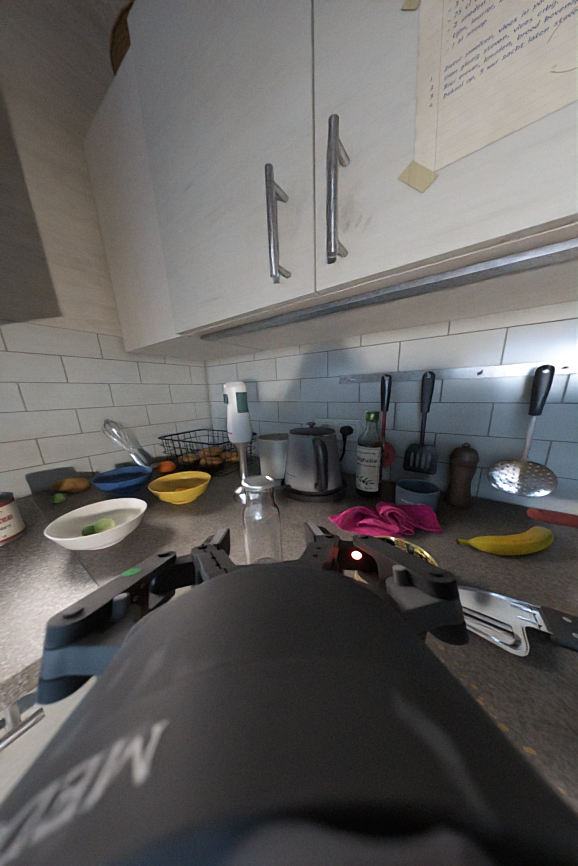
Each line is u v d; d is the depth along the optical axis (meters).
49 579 0.349
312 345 0.733
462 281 0.312
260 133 0.348
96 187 0.667
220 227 0.429
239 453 0.567
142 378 0.853
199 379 1.037
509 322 0.475
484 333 0.500
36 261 0.618
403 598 0.084
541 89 0.201
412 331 0.573
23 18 0.557
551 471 0.462
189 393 1.007
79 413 0.723
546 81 0.199
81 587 0.333
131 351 0.796
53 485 0.639
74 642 0.071
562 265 0.295
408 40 0.240
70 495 0.647
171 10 0.384
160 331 0.651
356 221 0.304
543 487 0.475
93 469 0.768
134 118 0.518
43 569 0.370
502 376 0.497
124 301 0.725
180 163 0.448
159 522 0.499
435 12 0.225
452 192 0.248
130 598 0.091
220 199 0.415
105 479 0.675
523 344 0.471
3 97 0.548
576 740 0.179
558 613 0.266
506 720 0.190
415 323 0.540
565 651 0.238
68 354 0.687
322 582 0.052
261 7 0.309
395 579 0.094
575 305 0.422
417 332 0.568
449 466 0.540
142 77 0.452
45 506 0.585
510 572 0.342
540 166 0.212
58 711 0.294
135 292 0.678
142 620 0.072
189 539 0.438
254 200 0.378
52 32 0.594
